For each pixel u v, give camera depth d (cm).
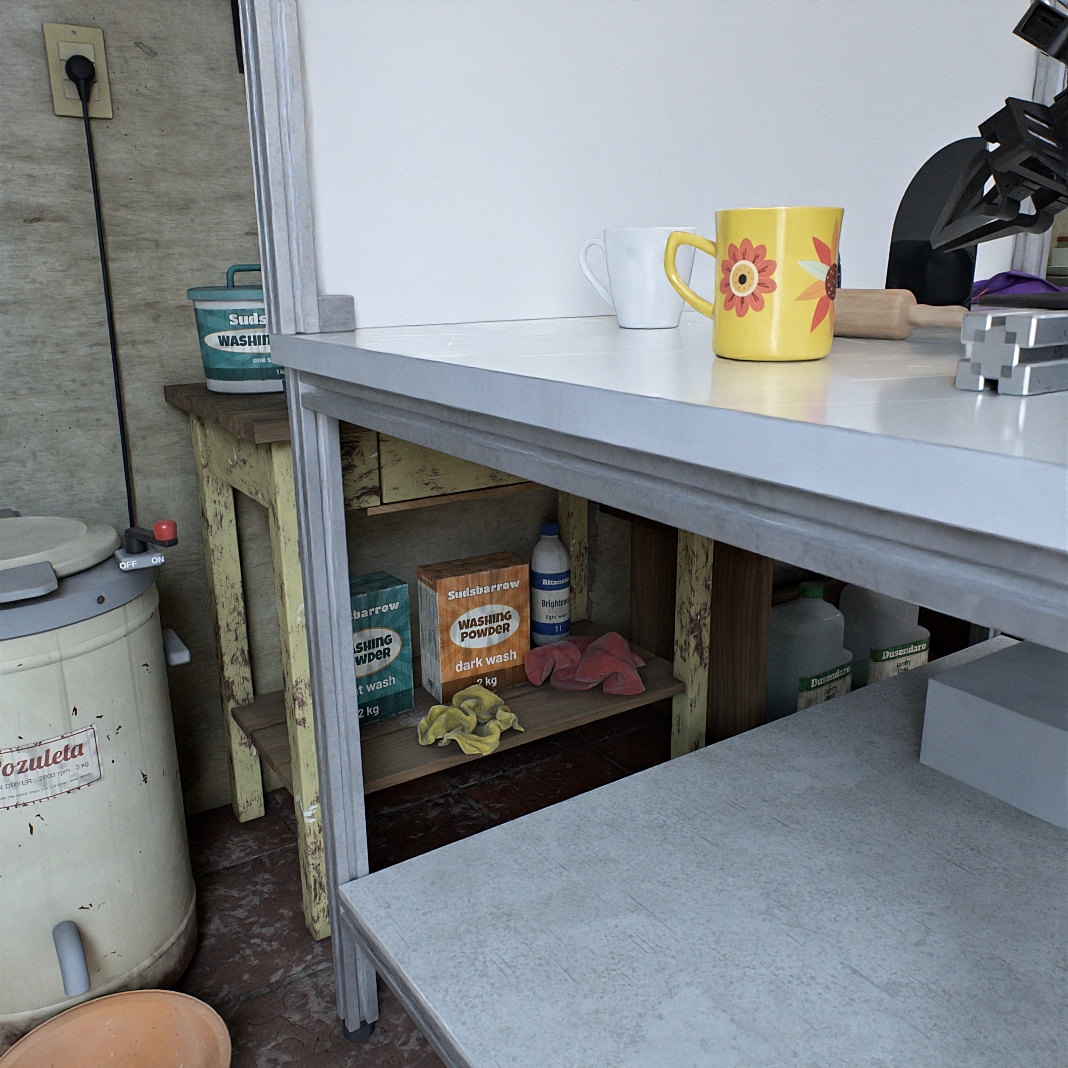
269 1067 116.0
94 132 137.6
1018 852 117.2
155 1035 112.2
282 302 94.5
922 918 105.7
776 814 125.7
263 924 141.0
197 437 147.9
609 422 53.9
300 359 92.1
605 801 129.2
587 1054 88.2
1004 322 50.3
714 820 124.6
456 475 132.5
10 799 103.2
